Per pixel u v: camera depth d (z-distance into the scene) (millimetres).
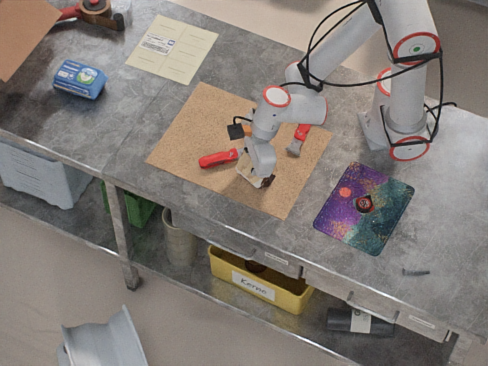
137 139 2918
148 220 3413
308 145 2907
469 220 2762
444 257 2691
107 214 3426
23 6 2951
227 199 2796
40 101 2999
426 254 2696
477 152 2901
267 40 3155
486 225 2753
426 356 3125
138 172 2848
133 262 3317
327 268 2667
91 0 3159
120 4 3242
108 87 3034
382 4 2416
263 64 3096
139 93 3022
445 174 2853
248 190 2811
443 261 2684
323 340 3153
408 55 2367
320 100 2627
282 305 3189
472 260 2686
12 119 2957
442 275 2658
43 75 3060
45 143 2906
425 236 2730
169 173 2847
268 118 2596
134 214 3302
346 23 2543
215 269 3236
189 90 3031
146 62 3094
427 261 2683
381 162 2877
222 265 3183
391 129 2661
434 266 2674
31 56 3105
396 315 2686
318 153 2890
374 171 2855
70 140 2913
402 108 2575
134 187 2821
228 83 3049
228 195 2800
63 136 2922
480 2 4208
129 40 3149
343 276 2654
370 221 2754
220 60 3104
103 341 2887
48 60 3096
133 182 2827
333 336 3162
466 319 2582
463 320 2581
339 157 2886
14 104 2991
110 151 2891
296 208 2780
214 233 2851
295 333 3166
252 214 2767
